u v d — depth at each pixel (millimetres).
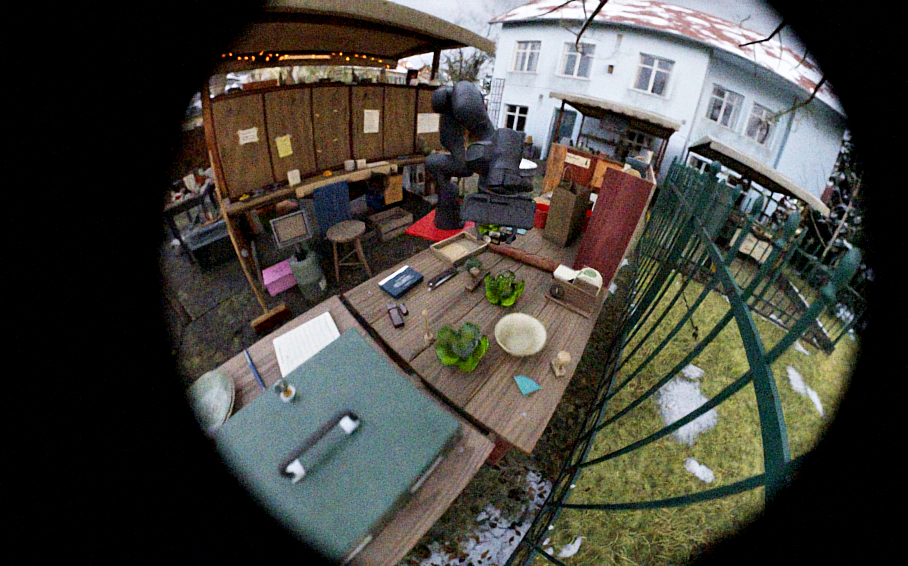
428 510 187
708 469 768
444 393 400
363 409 221
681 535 471
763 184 4371
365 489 143
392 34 1496
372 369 271
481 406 393
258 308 1153
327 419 193
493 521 616
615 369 1142
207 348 702
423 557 413
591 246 750
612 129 4313
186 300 820
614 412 1152
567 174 5452
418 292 621
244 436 118
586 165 5094
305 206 2591
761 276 323
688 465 818
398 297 578
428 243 2343
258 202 988
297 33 951
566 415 1125
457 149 959
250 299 1179
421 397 258
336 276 1599
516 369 477
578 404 1189
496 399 411
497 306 630
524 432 360
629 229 657
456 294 640
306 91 1040
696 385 1315
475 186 4130
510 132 564
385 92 1617
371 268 1857
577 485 787
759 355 240
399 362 779
